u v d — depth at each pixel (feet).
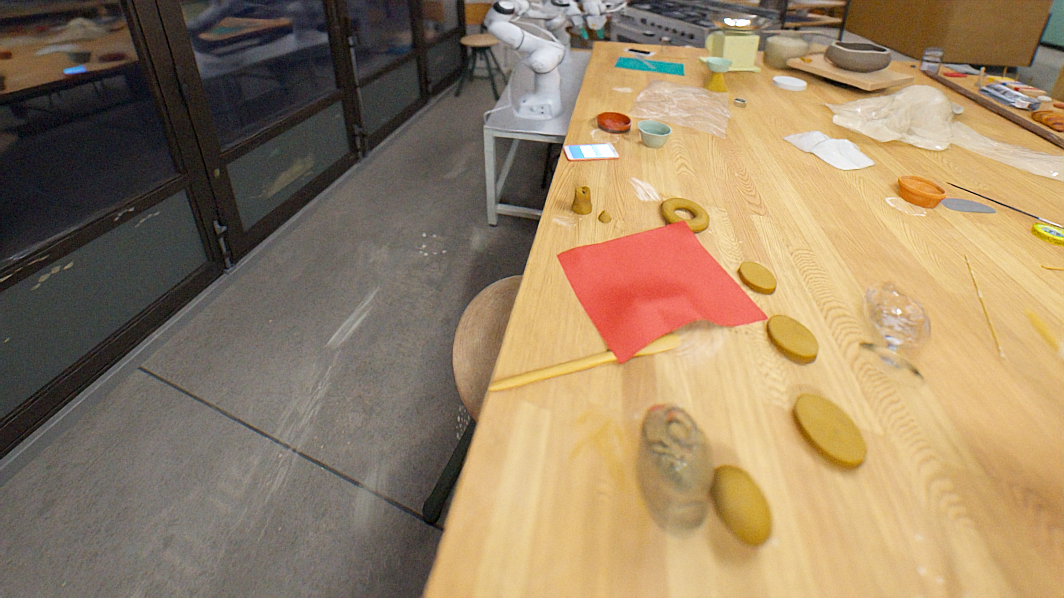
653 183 3.113
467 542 1.271
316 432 3.088
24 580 2.390
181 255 4.038
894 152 3.491
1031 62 10.427
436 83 9.490
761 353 1.830
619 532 1.287
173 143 3.861
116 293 3.520
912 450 1.477
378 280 4.469
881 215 2.713
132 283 3.634
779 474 1.418
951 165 3.281
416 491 2.746
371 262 4.723
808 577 1.190
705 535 1.277
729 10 8.917
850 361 1.789
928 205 2.757
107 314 3.465
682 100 4.531
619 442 1.516
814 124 4.034
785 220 2.682
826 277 2.230
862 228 2.596
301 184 5.545
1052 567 1.200
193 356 3.678
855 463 1.408
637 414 1.605
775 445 1.499
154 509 2.682
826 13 17.014
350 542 2.518
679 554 1.239
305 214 5.458
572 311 2.054
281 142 5.169
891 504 1.339
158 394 3.371
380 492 2.745
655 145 3.589
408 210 5.627
